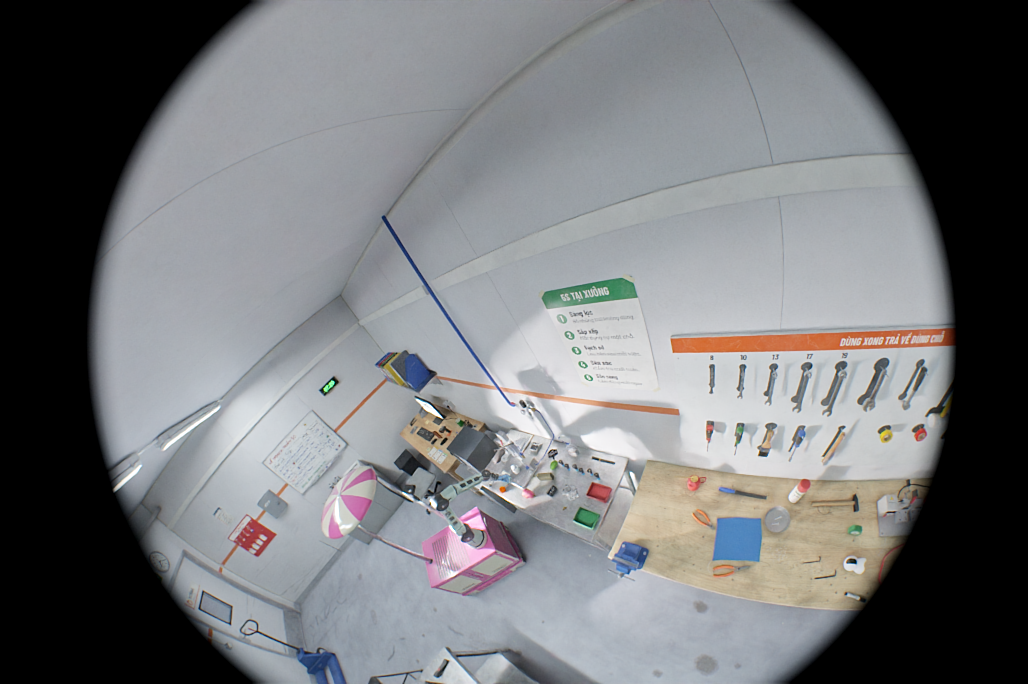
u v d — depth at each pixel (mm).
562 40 378
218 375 1151
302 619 1596
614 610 1244
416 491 2759
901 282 200
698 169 464
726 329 688
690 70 304
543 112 564
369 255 1771
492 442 2361
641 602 1209
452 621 1544
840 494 542
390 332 2728
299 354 2701
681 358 850
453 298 1487
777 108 245
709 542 864
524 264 1018
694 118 384
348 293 2835
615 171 592
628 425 1355
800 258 415
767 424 752
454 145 781
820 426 574
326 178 518
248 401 2117
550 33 340
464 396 2648
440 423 3318
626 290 833
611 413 1370
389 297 2067
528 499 1704
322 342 2951
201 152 134
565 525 1407
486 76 461
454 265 1272
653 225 637
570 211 756
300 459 2543
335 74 216
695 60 280
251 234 444
